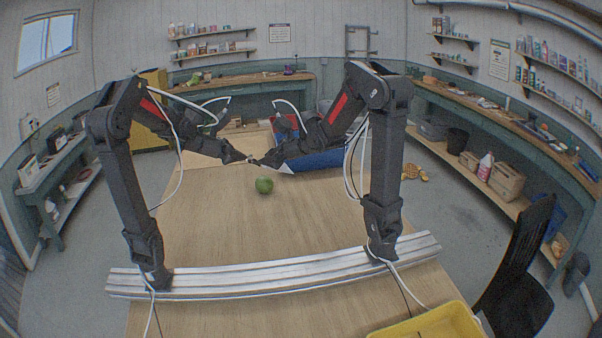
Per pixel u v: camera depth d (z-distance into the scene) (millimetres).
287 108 3881
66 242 1630
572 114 1121
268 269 572
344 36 3514
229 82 2980
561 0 578
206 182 986
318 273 566
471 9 2116
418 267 599
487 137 2428
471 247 1695
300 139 753
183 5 2830
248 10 3088
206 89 2988
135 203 422
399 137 475
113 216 2075
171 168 2930
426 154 3149
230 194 914
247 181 990
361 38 3568
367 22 3458
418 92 2903
